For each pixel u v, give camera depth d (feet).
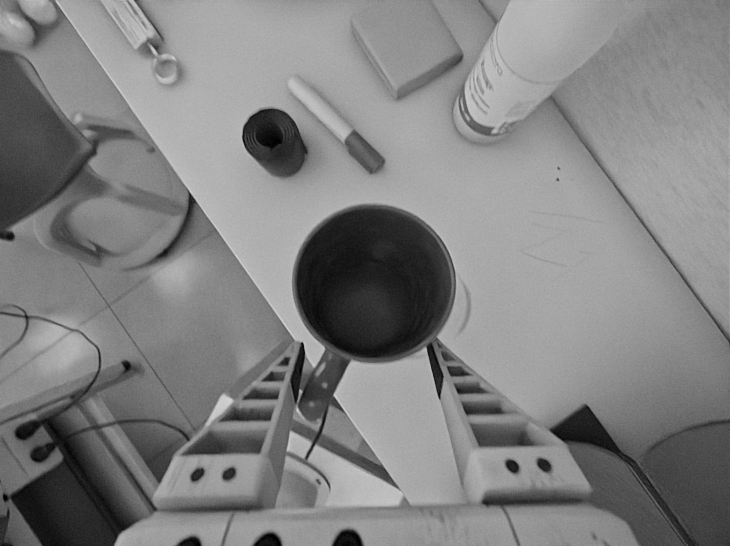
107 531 2.910
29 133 2.444
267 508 0.314
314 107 1.039
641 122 0.896
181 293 3.902
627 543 0.253
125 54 1.096
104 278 3.908
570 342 1.073
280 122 0.927
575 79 0.987
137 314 3.899
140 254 3.651
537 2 0.598
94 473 3.155
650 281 1.076
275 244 1.082
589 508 0.277
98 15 1.099
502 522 0.261
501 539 0.251
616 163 1.043
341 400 1.072
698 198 0.890
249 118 0.925
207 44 1.096
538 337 1.074
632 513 0.918
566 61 0.648
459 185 1.084
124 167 3.820
